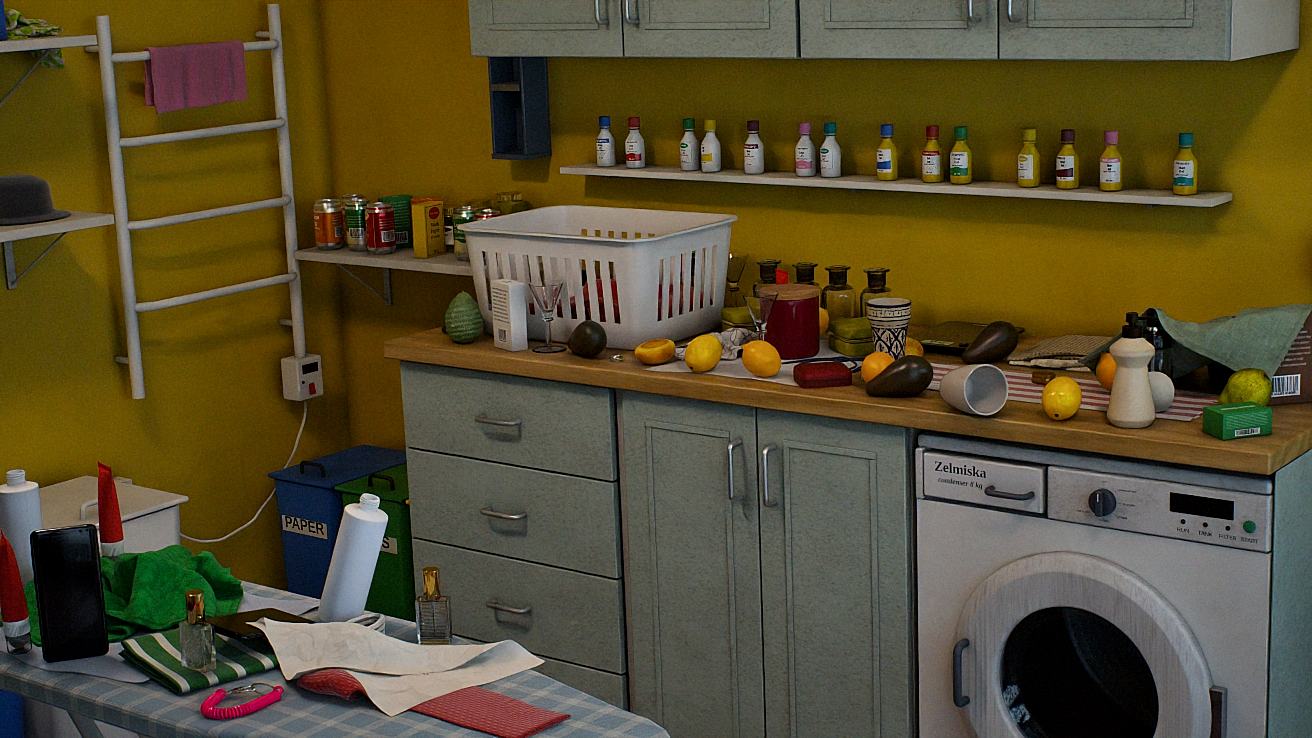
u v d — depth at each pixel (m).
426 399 3.948
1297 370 3.157
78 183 4.271
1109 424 3.087
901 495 3.309
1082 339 3.595
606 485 3.703
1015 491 3.174
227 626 2.243
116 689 2.193
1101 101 3.602
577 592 3.800
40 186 3.982
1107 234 3.644
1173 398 3.226
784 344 3.632
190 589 2.405
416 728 2.050
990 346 3.526
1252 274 3.492
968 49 3.388
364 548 2.321
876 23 3.483
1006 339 3.531
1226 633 3.006
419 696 2.123
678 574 3.638
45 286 4.229
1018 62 3.686
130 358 4.348
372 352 4.887
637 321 3.749
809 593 3.464
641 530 3.672
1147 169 3.573
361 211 4.589
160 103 4.292
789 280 4.092
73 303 4.290
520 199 4.422
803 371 3.410
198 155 4.522
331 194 4.861
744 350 3.487
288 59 4.709
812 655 3.486
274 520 4.816
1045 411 3.125
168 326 4.502
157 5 4.391
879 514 3.344
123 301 4.325
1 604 2.298
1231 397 3.097
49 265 4.232
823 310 3.787
